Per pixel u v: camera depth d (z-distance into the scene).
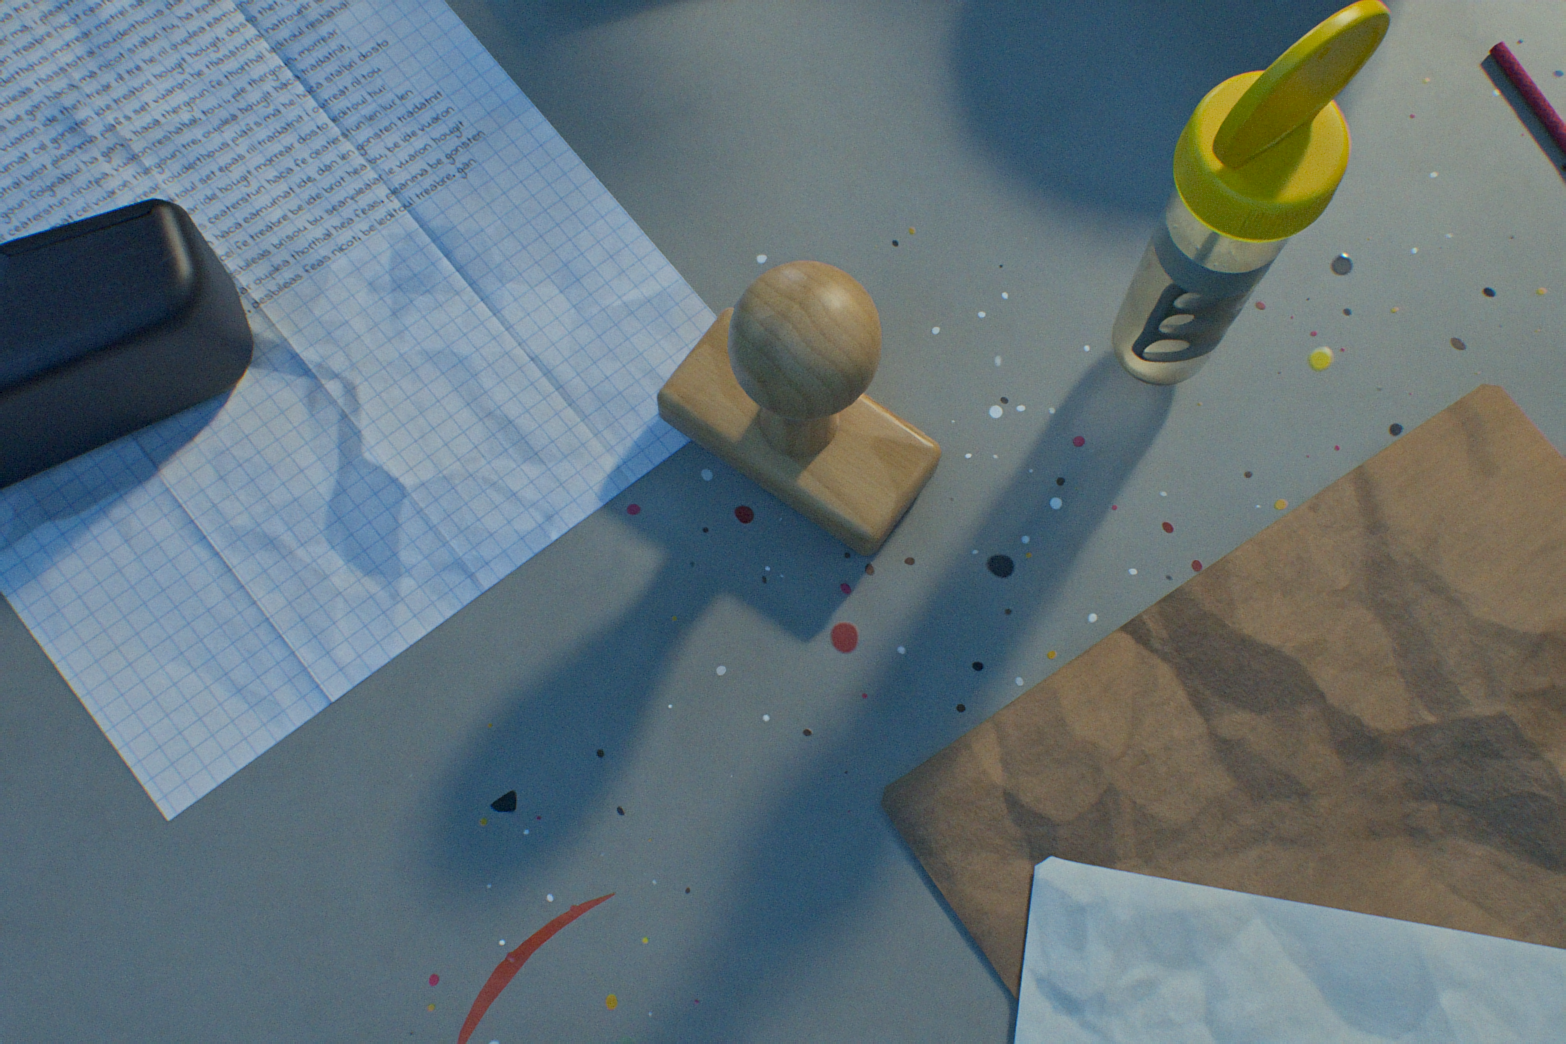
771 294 0.340
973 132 0.436
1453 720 0.391
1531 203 0.431
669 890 0.378
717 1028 0.369
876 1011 0.371
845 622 0.397
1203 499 0.407
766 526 0.403
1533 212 0.431
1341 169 0.322
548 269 0.422
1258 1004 0.371
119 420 0.393
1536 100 0.436
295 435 0.408
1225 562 0.401
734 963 0.373
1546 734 0.390
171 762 0.384
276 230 0.424
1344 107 0.439
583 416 0.411
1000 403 0.414
